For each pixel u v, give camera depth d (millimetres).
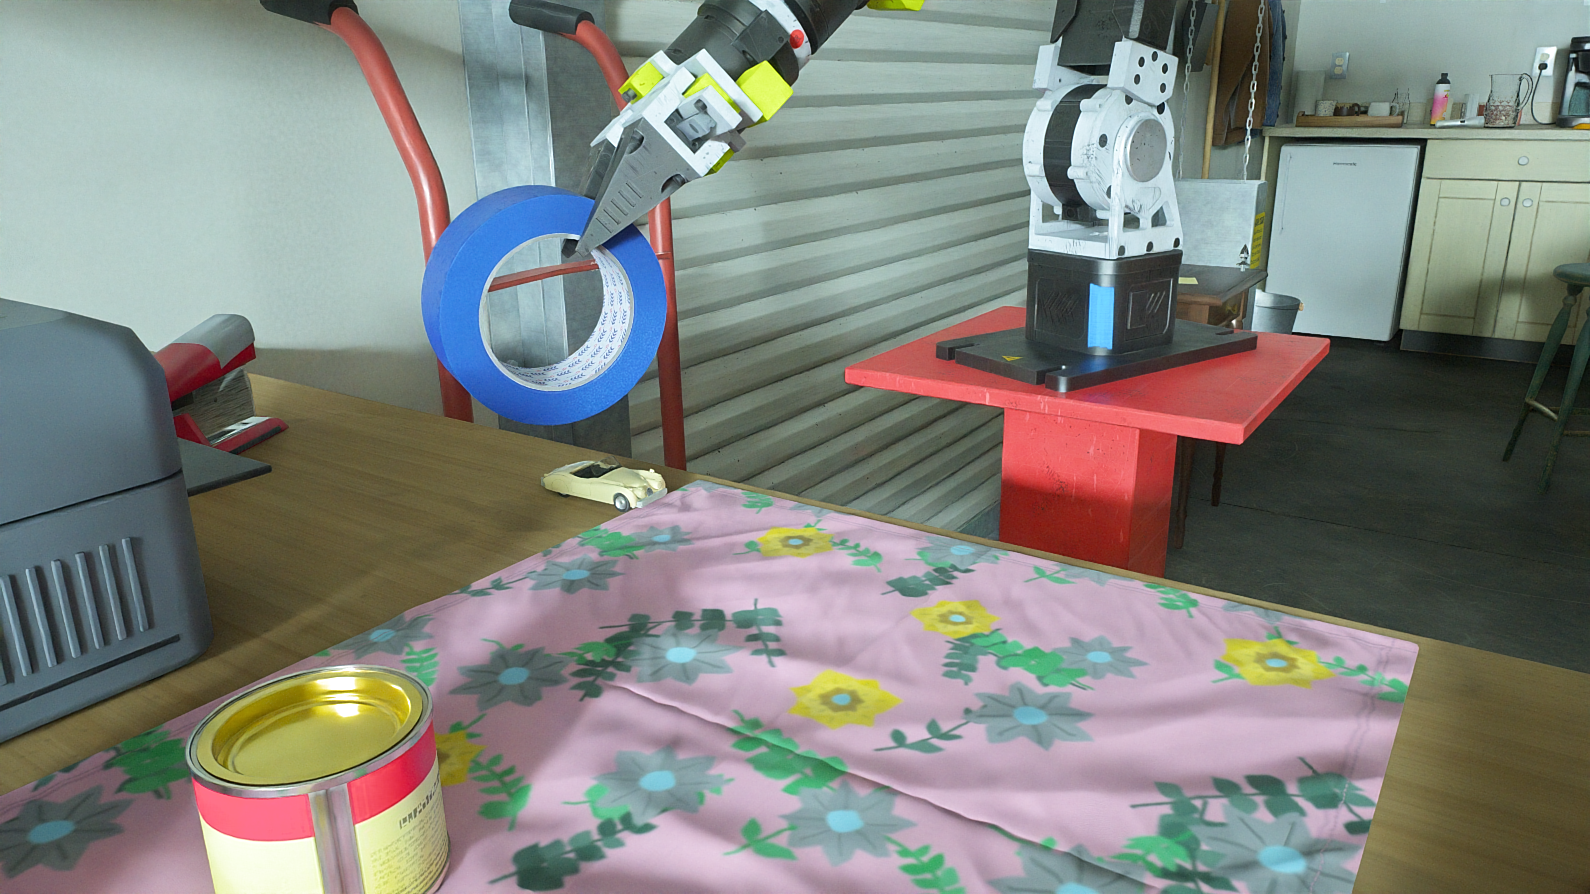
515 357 1494
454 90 1352
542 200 536
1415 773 372
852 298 2078
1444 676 432
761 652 455
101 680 411
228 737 316
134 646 420
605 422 1544
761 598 503
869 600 500
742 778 372
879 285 2155
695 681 434
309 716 328
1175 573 2611
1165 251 782
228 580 531
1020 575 523
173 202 1100
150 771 381
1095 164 721
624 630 475
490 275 535
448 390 1051
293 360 1233
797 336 1968
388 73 999
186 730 405
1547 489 3110
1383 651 449
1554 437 3043
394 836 303
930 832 344
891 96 2091
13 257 993
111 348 401
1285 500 3056
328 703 334
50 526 389
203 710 418
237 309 1171
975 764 378
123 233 1066
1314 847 335
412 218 1331
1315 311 4839
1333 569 2621
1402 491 3110
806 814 354
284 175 1190
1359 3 4960
